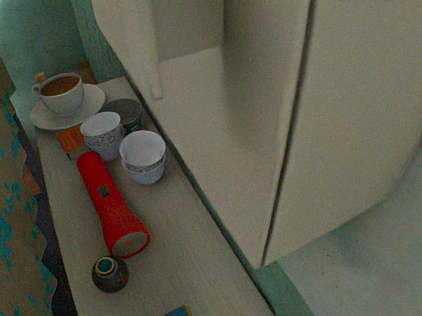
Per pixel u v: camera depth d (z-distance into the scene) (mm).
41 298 495
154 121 628
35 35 1456
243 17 74
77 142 559
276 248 127
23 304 369
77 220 474
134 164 459
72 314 1044
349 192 124
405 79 90
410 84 93
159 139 492
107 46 855
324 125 85
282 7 61
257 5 67
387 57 78
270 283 363
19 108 1651
